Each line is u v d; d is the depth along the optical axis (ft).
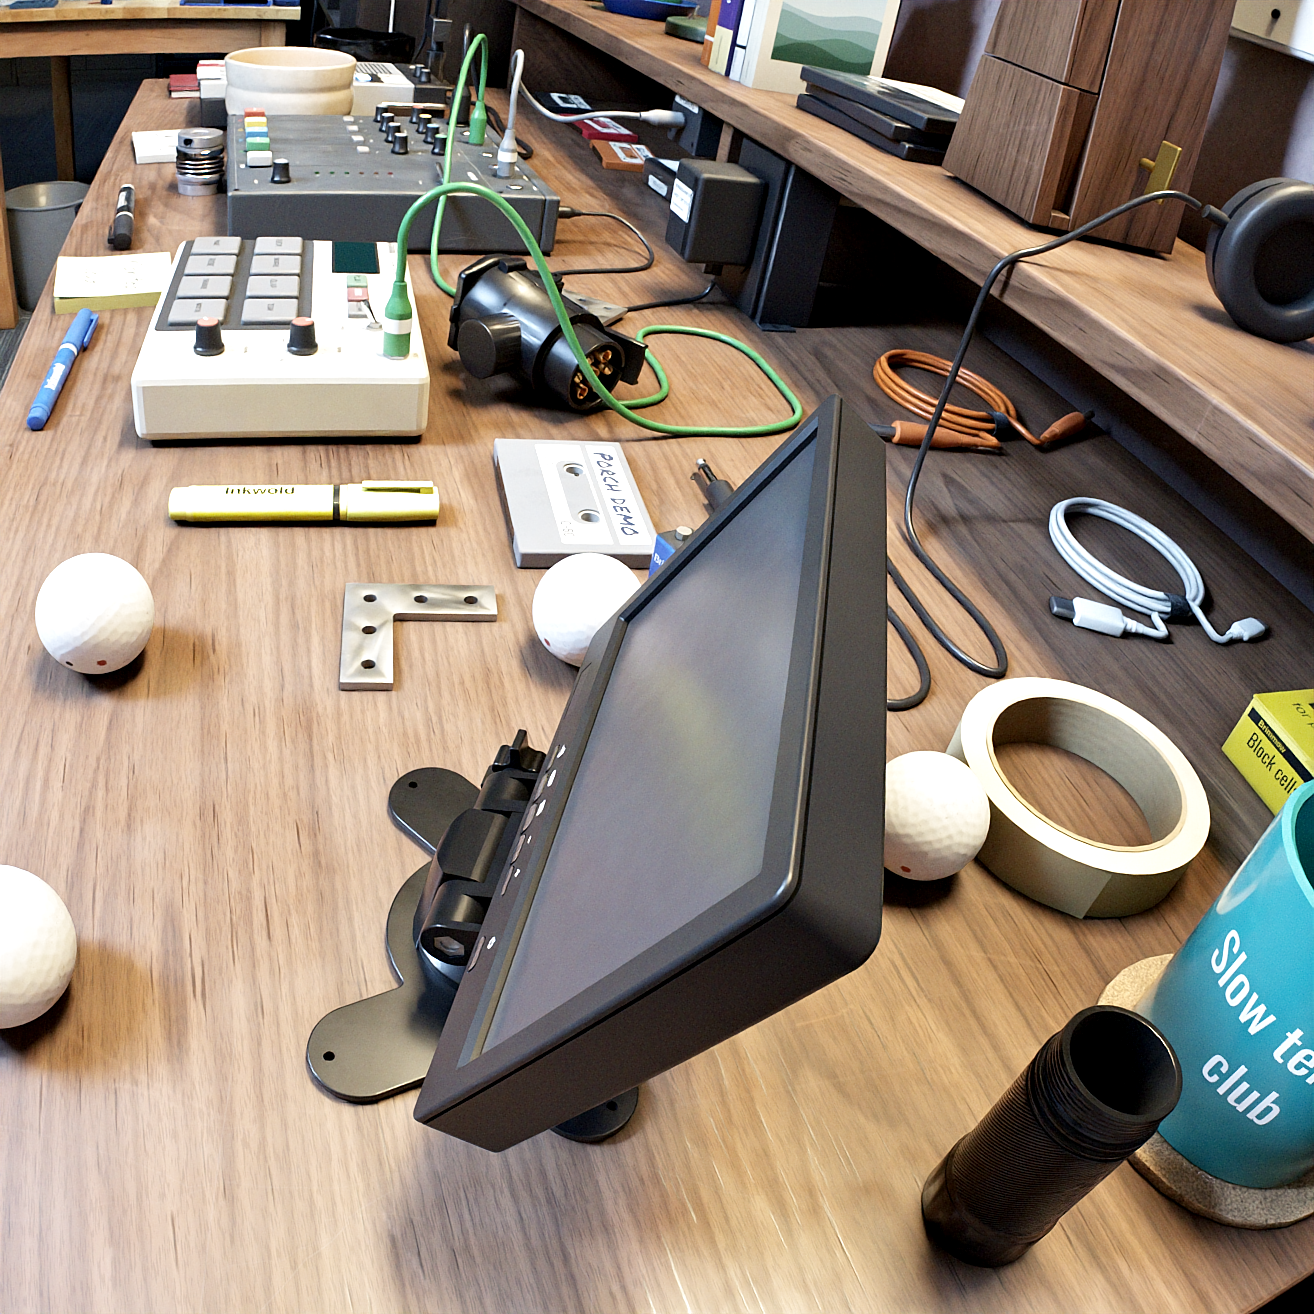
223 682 1.185
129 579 1.112
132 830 0.996
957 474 1.949
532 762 1.007
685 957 0.494
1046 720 1.334
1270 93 1.775
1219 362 1.306
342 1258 0.721
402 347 1.611
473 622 1.352
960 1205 0.776
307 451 1.616
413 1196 0.773
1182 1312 0.770
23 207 7.208
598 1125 0.840
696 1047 0.543
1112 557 1.812
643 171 3.263
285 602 1.318
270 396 1.554
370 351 1.636
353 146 2.580
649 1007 0.524
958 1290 0.774
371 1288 0.707
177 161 2.542
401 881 1.017
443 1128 0.658
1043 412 2.303
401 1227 0.750
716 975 0.498
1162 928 1.130
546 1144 0.830
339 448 1.638
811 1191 0.832
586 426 1.830
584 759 0.886
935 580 1.632
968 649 1.499
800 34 2.360
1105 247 1.729
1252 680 1.582
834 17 2.353
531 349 1.763
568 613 1.230
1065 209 1.695
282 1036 0.860
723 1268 0.768
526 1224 0.772
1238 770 1.388
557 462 1.653
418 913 0.943
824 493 0.747
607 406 1.890
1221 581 1.830
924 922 1.088
